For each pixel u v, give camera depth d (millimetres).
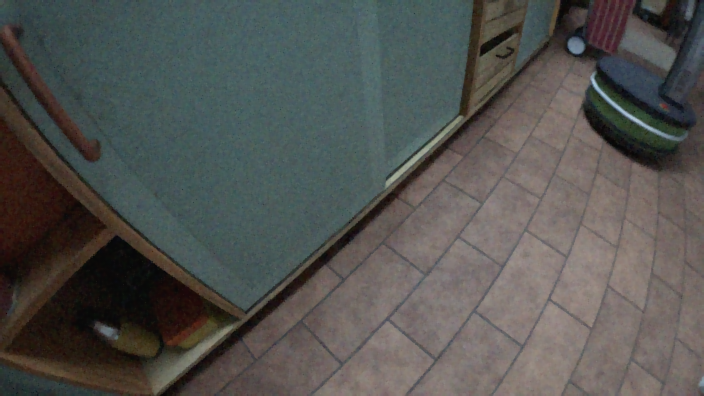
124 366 429
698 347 344
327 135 465
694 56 445
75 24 141
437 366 524
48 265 234
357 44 398
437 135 852
